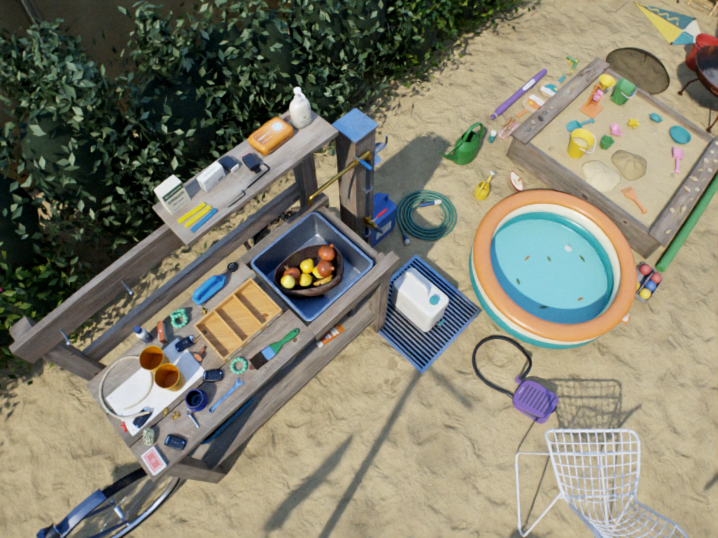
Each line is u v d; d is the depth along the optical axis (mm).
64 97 1704
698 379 2653
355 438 2523
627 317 2625
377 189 3270
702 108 3706
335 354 2461
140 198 2605
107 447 2480
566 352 2743
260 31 2409
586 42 4047
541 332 2551
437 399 2620
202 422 1739
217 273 2972
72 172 2040
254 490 2396
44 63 1877
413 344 2762
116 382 1803
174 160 2331
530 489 2394
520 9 4249
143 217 2691
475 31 4079
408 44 3337
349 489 2403
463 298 2892
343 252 2221
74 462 2434
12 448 2452
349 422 2562
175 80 2229
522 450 2488
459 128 3530
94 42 2213
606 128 3331
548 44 4018
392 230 3120
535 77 3724
